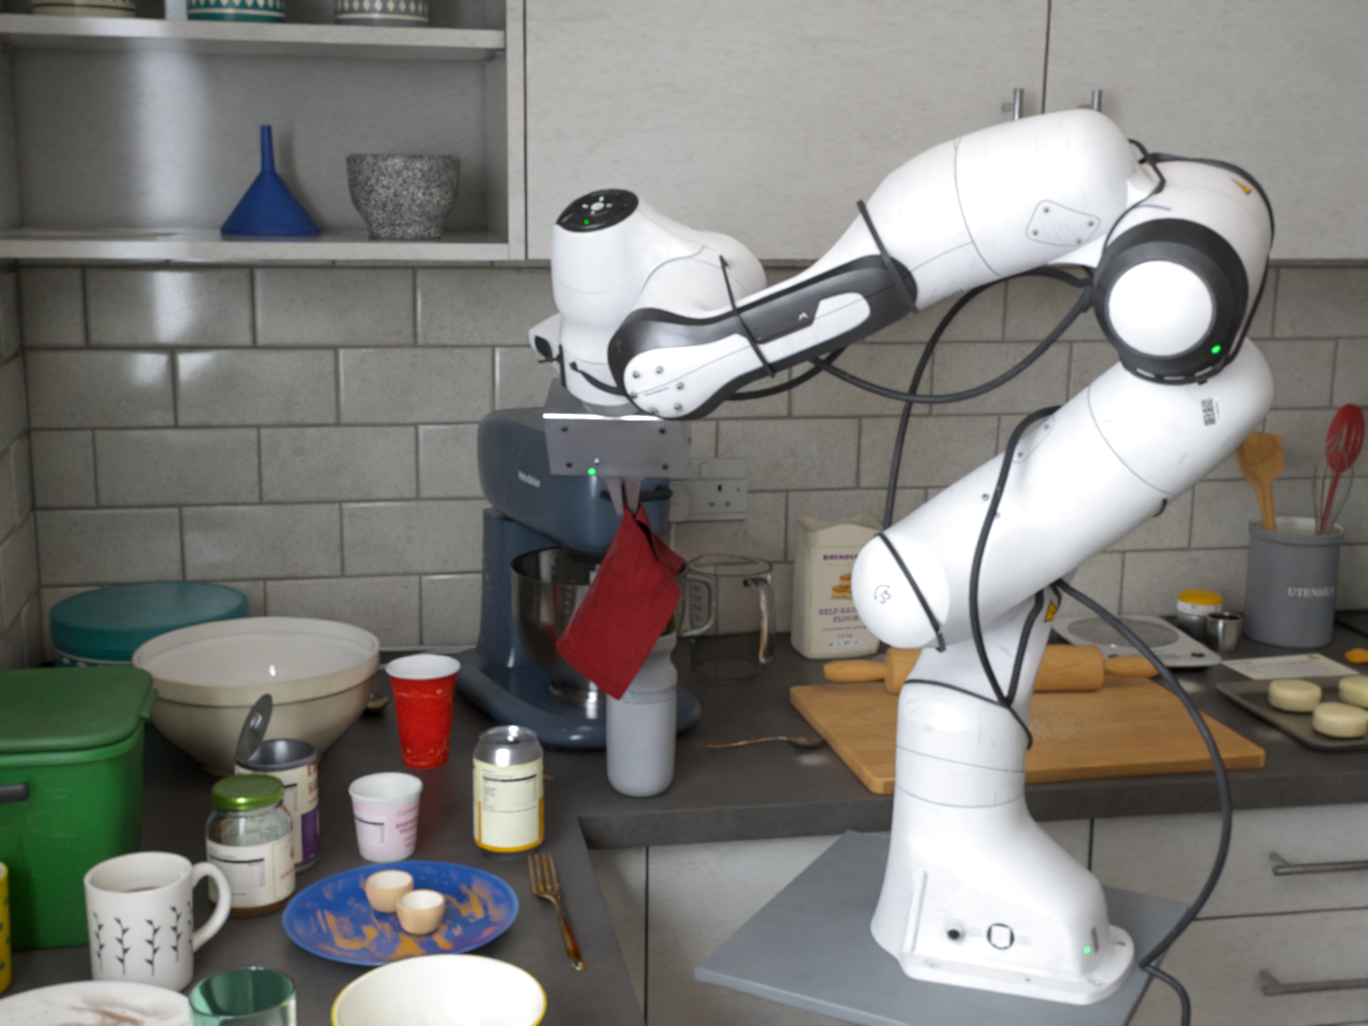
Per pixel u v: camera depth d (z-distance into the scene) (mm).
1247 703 2039
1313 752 1921
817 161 1906
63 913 1404
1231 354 1177
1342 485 2476
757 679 2154
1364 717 1960
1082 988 1376
